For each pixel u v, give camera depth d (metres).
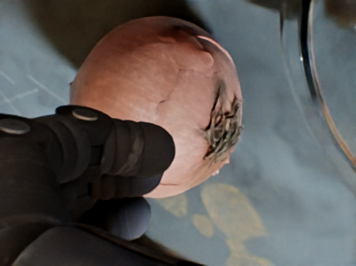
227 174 0.317
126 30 0.242
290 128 0.283
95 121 0.128
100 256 0.073
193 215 0.345
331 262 0.313
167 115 0.228
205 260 0.360
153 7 0.286
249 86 0.282
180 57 0.232
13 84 0.363
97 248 0.074
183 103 0.229
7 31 0.342
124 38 0.238
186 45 0.236
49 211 0.086
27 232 0.080
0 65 0.360
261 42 0.268
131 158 0.130
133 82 0.228
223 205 0.330
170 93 0.228
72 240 0.075
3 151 0.101
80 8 0.308
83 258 0.072
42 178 0.095
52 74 0.342
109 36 0.245
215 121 0.237
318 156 0.284
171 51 0.232
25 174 0.094
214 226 0.341
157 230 0.367
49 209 0.087
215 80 0.238
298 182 0.297
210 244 0.351
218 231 0.342
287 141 0.288
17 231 0.080
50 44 0.331
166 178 0.241
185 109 0.230
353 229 0.295
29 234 0.080
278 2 0.254
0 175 0.093
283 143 0.289
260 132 0.293
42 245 0.074
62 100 0.349
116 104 0.229
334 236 0.303
